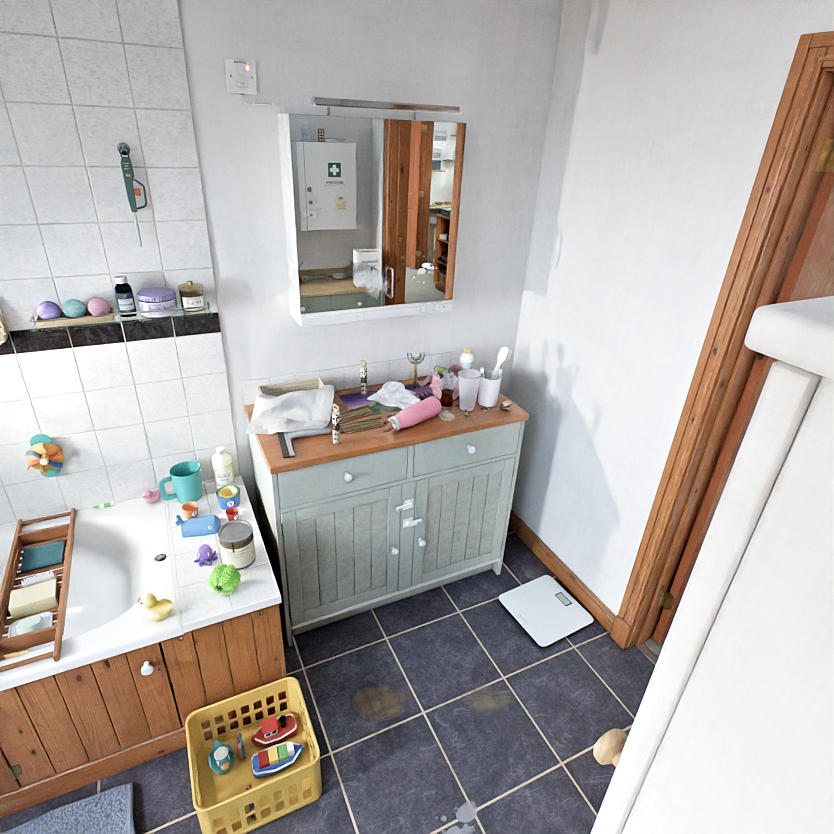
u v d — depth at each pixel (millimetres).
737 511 240
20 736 1472
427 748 1795
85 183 1540
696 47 1506
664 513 1868
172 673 1606
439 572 2313
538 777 1730
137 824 1568
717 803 278
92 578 1977
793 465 215
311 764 1542
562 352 2231
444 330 2311
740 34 1395
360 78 1736
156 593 1628
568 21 1905
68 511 1936
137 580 1815
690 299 1655
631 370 1914
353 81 1731
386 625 2228
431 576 2302
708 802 284
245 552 1703
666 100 1615
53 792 1607
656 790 318
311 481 1808
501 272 2304
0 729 1435
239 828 1535
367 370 2223
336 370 2160
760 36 1353
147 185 1606
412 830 1584
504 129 2024
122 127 1520
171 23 1465
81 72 1431
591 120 1887
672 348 1744
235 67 1569
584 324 2088
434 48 1792
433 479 2050
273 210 1800
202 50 1530
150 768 1703
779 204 1380
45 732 1502
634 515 2020
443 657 2105
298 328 2022
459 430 1976
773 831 251
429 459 1995
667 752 305
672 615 2123
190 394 1945
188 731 1610
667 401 1797
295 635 2166
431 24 1756
